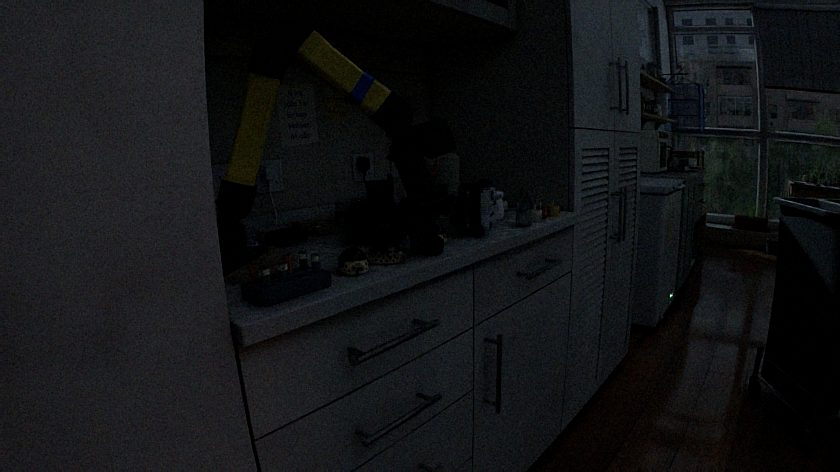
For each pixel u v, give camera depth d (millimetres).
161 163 494
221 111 1086
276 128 1212
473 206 1035
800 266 1406
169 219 510
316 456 718
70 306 430
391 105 845
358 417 782
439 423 970
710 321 2596
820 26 3419
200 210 538
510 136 1483
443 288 924
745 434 1481
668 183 2439
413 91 1596
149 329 503
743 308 2741
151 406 509
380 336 802
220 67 1066
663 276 2498
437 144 888
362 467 803
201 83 517
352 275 788
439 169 1509
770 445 1373
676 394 1855
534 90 1395
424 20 1243
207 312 559
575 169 1368
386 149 1531
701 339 2366
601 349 1779
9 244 373
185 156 515
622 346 2049
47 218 403
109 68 431
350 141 1411
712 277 3457
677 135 4946
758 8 3871
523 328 1214
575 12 1291
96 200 443
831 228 1211
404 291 837
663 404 1794
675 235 2670
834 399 1253
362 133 1444
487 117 1525
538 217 1228
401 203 886
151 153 484
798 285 1426
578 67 1329
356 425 781
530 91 1405
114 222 461
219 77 1068
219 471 585
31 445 392
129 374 486
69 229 423
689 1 4275
